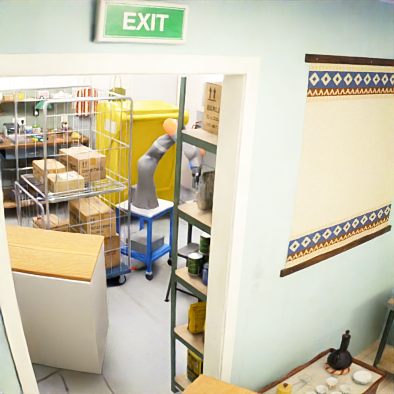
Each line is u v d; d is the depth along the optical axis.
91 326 2.583
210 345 2.184
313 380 2.268
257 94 1.972
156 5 1.538
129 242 3.871
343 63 2.287
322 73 2.215
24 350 1.410
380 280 3.072
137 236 4.237
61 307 2.536
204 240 2.445
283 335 2.443
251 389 2.370
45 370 2.551
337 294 2.721
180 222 5.460
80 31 1.421
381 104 2.606
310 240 2.402
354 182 2.566
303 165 2.241
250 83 1.916
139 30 1.514
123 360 2.866
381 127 2.649
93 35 1.454
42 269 2.539
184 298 3.832
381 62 2.511
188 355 2.562
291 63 2.072
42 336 2.559
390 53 2.591
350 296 2.837
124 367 2.788
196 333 2.507
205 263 2.375
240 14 1.835
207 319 2.184
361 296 2.939
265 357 2.381
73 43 1.413
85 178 3.760
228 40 1.820
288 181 2.203
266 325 2.320
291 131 2.152
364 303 2.995
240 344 2.214
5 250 1.339
